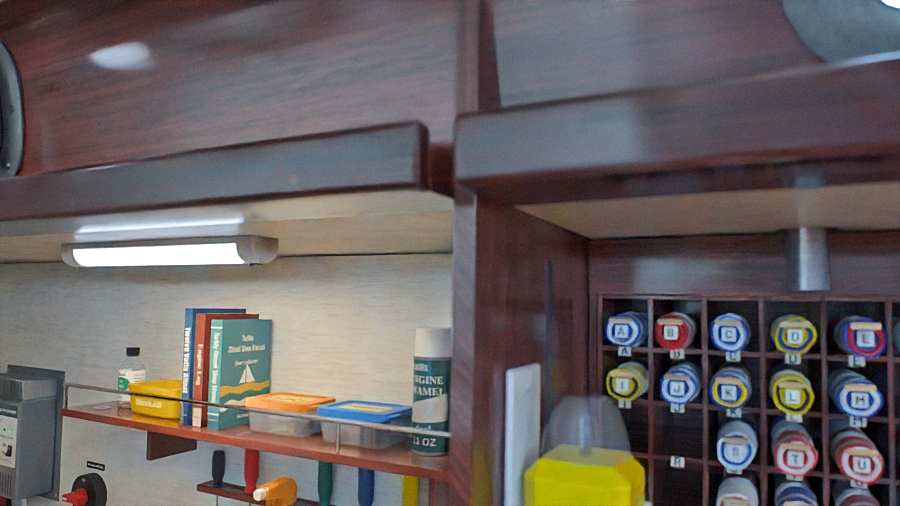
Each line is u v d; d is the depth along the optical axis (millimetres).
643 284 788
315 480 1182
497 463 532
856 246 686
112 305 1496
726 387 703
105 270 1519
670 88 387
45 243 1071
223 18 661
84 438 1506
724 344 717
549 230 678
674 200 529
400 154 473
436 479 881
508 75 524
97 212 639
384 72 578
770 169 388
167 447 1260
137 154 741
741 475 761
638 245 795
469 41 516
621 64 482
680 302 970
